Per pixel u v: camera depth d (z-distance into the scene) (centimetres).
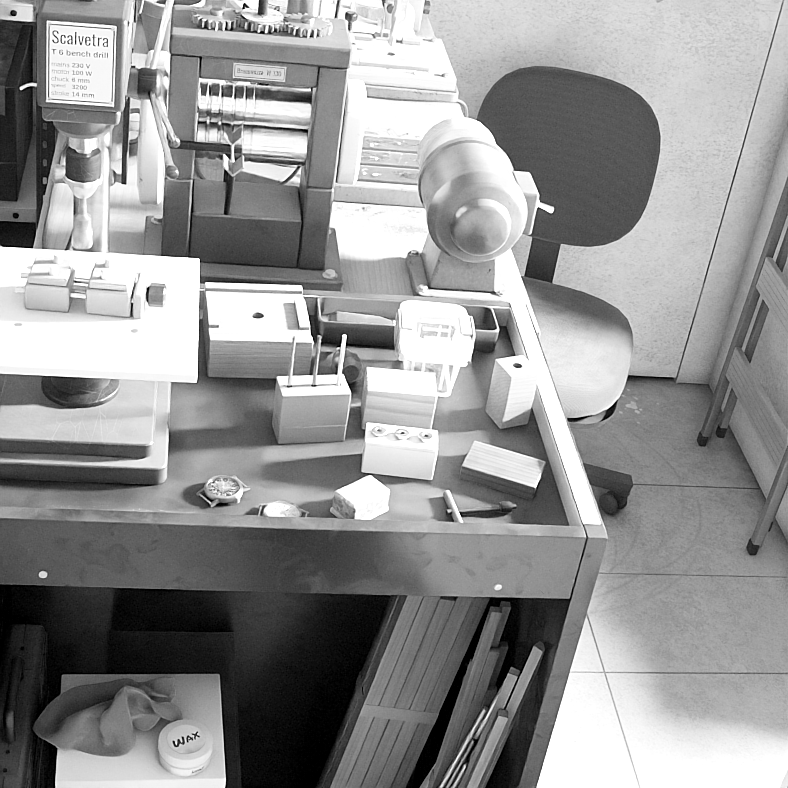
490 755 157.6
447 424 154.7
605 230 295.8
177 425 147.7
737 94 318.0
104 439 137.5
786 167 322.9
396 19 194.1
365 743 180.1
